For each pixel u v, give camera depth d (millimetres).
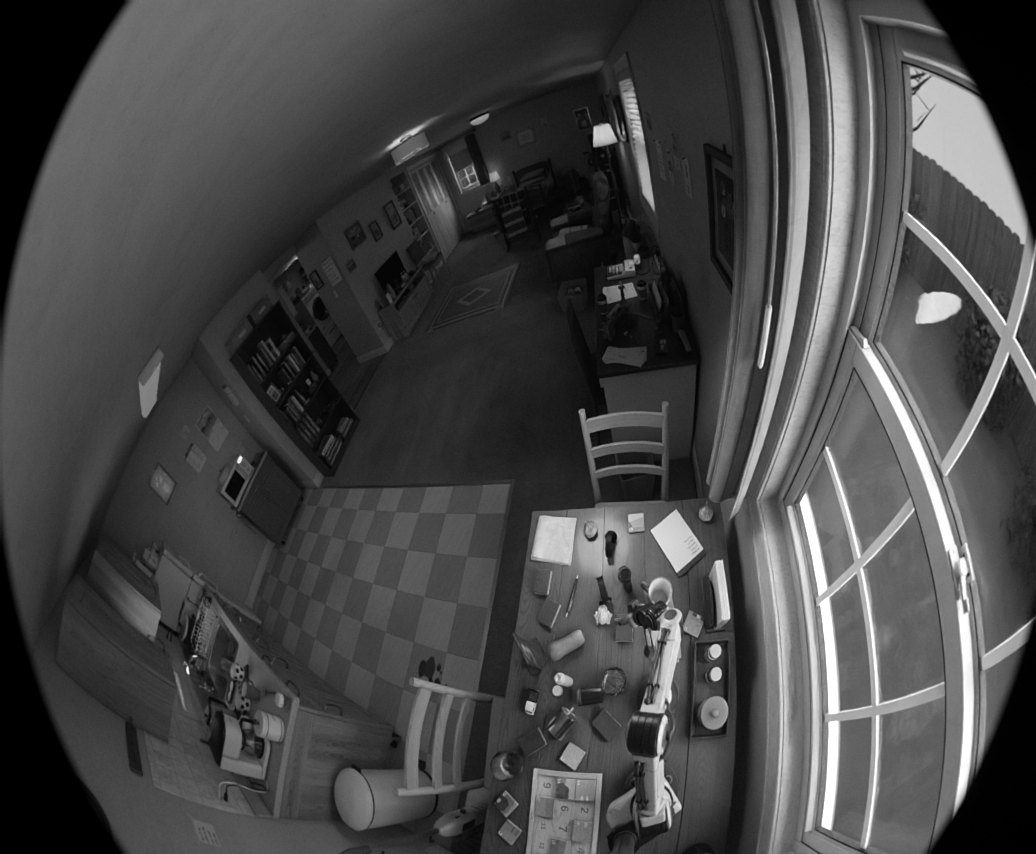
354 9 274
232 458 2659
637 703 746
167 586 1346
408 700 1654
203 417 2336
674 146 1080
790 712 427
